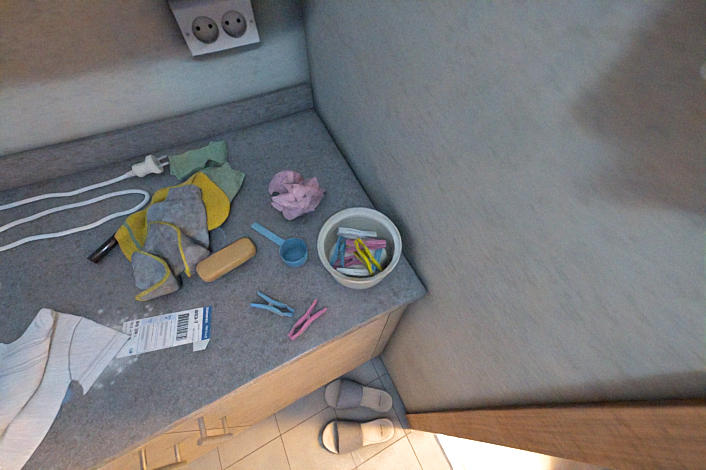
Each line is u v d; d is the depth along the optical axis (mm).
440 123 352
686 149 180
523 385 410
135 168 640
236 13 555
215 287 556
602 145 214
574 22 204
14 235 594
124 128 645
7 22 476
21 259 574
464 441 1200
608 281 248
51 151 613
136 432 458
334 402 1217
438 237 454
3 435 453
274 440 1185
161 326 523
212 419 688
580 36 204
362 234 574
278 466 1151
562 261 277
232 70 643
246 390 623
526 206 287
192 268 541
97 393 480
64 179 654
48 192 638
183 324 525
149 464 746
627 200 214
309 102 760
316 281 565
